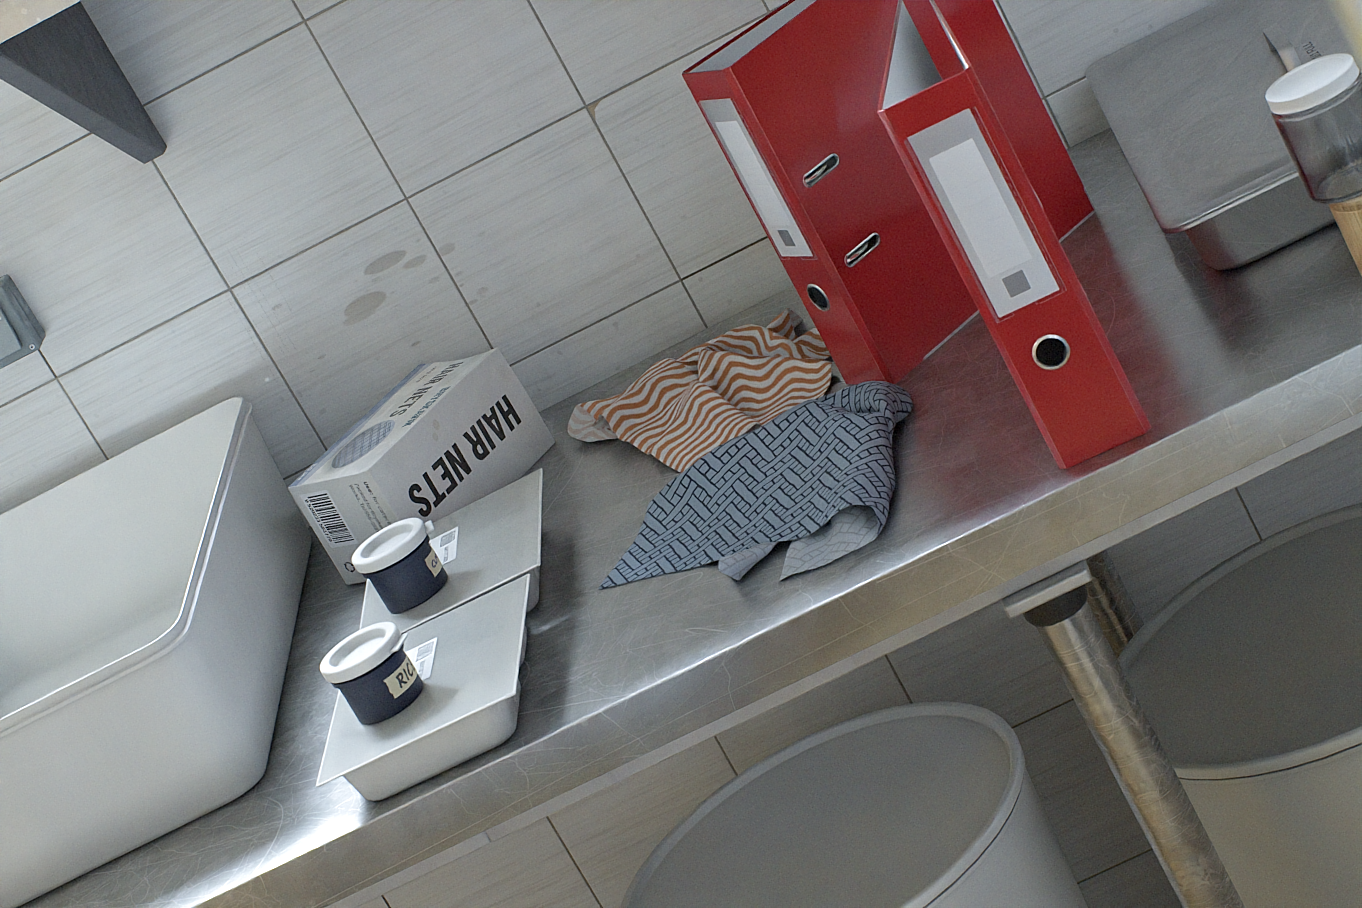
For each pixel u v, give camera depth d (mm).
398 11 3043
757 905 2844
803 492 2598
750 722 3320
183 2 3035
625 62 3066
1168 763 2531
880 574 2416
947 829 2797
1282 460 2433
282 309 3147
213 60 3055
